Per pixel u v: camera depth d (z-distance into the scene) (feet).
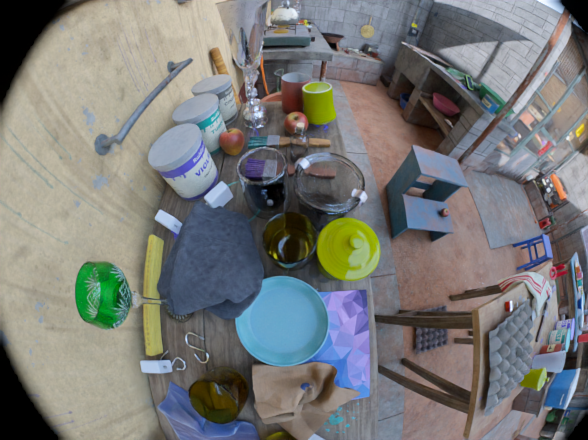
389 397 2.537
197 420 0.497
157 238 0.943
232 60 2.288
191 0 0.606
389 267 3.708
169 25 0.628
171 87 1.049
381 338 3.097
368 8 4.237
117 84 0.480
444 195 3.641
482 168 5.321
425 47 5.172
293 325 0.893
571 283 1.475
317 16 4.806
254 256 0.948
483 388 0.737
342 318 0.940
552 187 4.073
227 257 0.882
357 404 0.727
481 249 4.132
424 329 3.087
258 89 4.350
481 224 4.501
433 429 2.011
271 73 3.930
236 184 1.235
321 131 1.525
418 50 3.991
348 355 0.854
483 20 1.700
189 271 0.789
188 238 0.874
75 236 0.398
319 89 1.198
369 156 4.977
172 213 1.100
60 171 0.274
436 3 2.931
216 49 1.452
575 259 1.644
